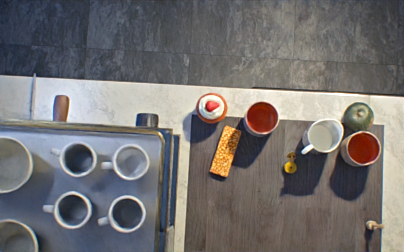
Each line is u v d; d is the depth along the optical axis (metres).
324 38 2.604
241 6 2.619
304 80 2.584
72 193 1.118
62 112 1.348
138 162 1.175
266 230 1.604
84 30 2.604
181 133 1.633
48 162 1.181
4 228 1.143
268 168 1.623
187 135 1.632
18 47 2.595
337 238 1.603
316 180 1.620
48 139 1.186
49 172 1.179
